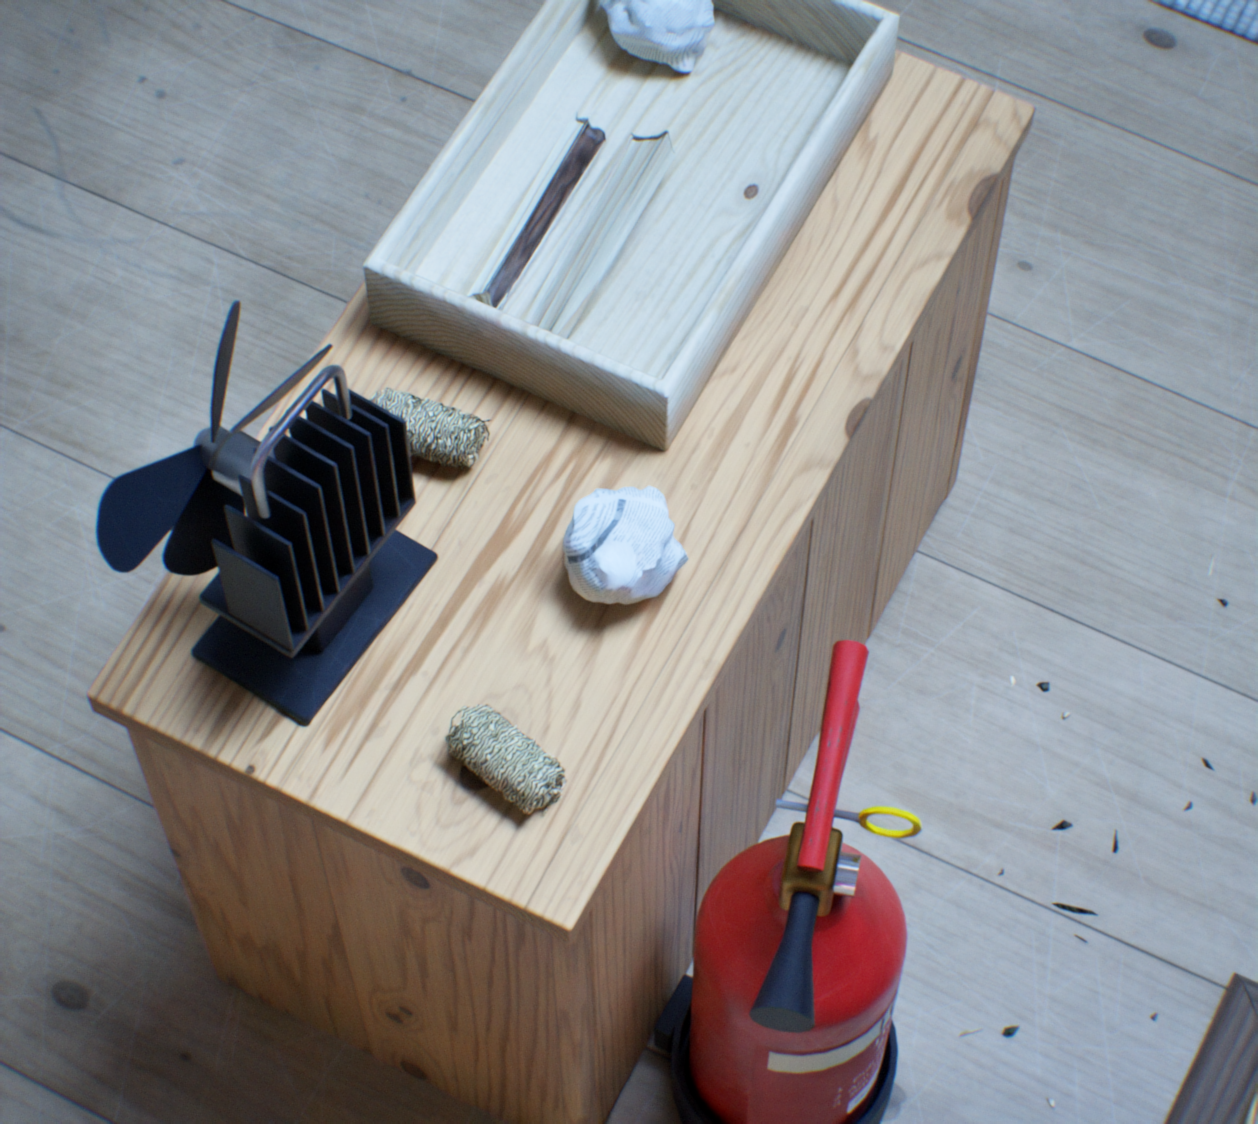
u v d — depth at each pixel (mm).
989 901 1793
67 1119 1720
